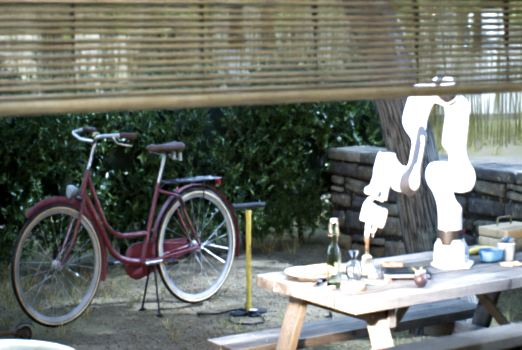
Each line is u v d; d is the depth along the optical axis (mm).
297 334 5977
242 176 11757
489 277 5845
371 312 5495
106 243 9085
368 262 5974
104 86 3040
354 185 11788
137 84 3090
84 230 10848
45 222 10900
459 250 6050
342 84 3442
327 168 12208
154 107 3112
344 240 11901
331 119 12356
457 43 3671
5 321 9059
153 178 11018
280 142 11879
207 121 11273
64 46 2980
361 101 12350
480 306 6755
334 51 3423
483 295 6204
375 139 12635
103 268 9087
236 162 11704
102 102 3030
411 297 5499
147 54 3104
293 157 11864
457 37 3671
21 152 10452
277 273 5946
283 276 5876
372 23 3495
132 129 11029
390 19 3536
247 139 11605
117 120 10916
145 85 3102
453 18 3661
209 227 11320
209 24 3201
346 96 3440
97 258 9049
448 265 6038
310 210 12196
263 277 5869
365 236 5985
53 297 9697
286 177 11929
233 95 3239
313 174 12288
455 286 5648
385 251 11433
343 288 5566
